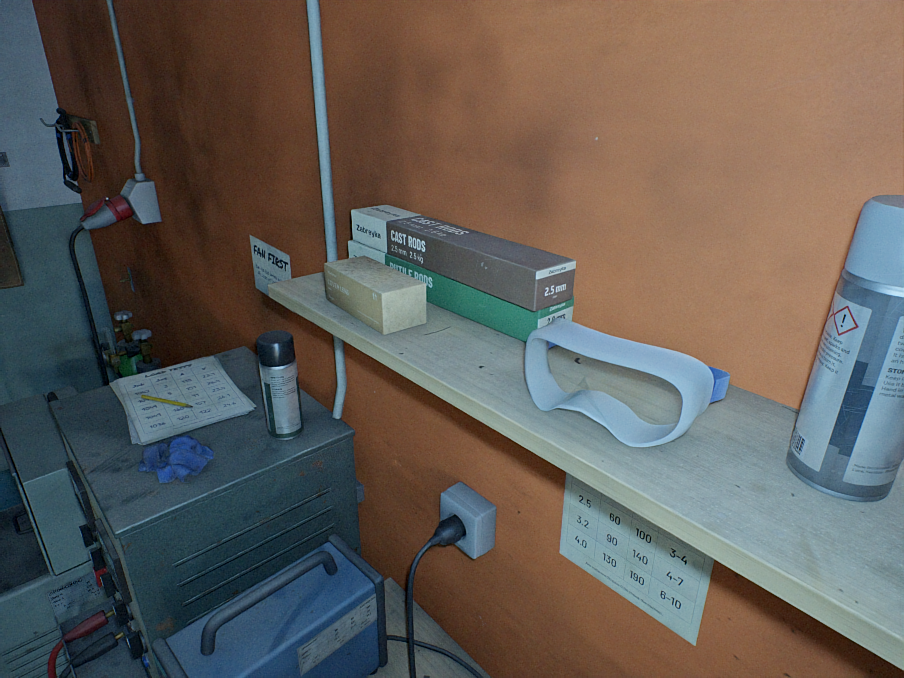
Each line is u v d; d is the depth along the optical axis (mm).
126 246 2266
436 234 711
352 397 1170
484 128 713
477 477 921
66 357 2846
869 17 413
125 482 986
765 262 509
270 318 1379
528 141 668
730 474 433
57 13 2103
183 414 1175
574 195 640
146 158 1770
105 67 1837
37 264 2647
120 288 2559
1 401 2722
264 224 1263
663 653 724
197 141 1425
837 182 454
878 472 395
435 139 784
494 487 894
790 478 430
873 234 355
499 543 924
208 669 807
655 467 440
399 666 1046
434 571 1109
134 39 1567
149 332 2019
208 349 1819
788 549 365
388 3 782
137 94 1672
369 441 1166
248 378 1324
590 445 465
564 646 870
